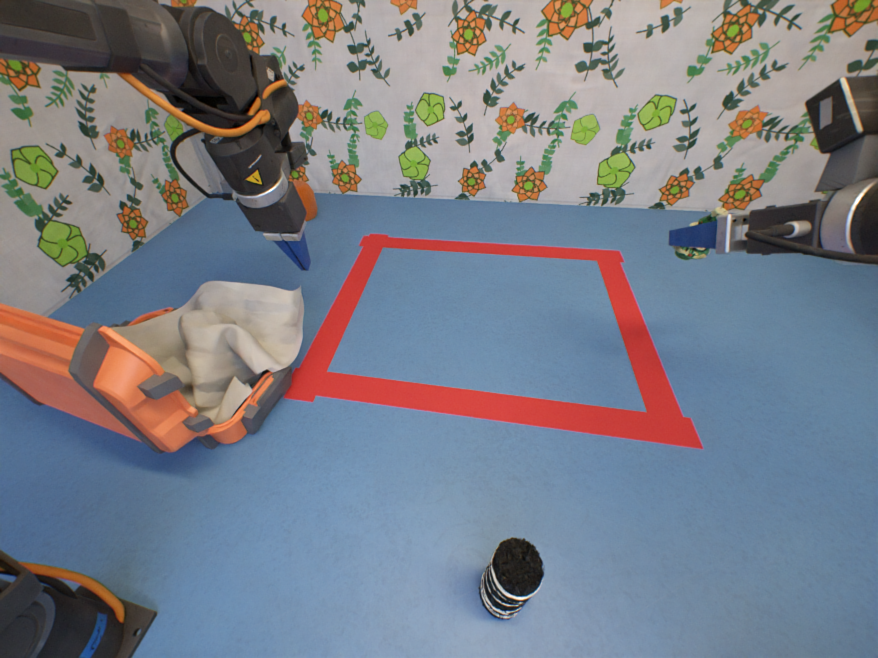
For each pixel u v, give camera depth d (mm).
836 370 471
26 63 531
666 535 338
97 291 634
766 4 565
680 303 573
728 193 758
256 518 358
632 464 387
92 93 623
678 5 581
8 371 340
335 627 296
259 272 664
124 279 658
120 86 670
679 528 342
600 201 812
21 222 543
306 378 482
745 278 615
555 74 668
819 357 487
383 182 864
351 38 681
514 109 717
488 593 274
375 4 642
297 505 366
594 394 453
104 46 218
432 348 516
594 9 600
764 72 619
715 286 601
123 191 694
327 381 478
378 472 388
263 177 375
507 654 281
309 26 679
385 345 523
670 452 396
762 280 610
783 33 584
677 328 533
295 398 460
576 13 607
